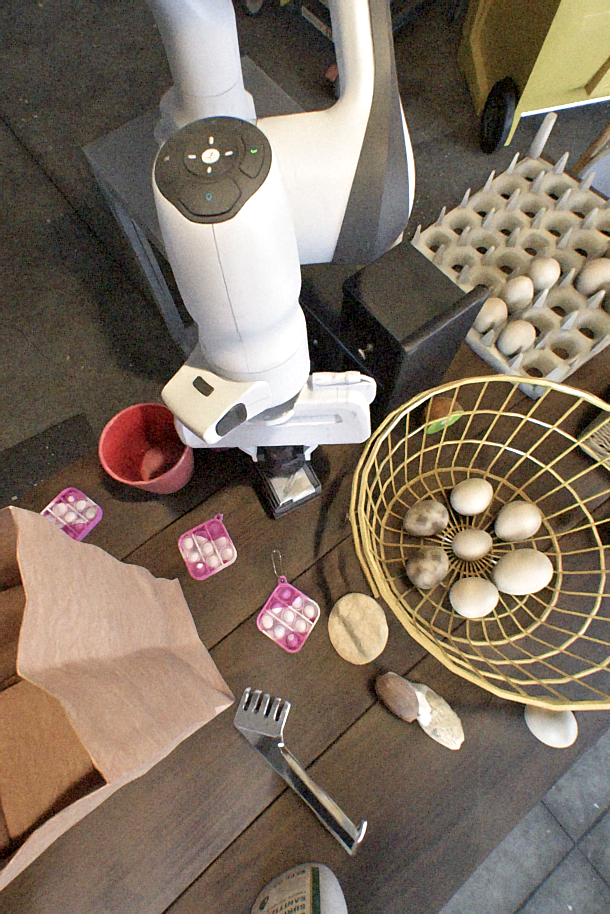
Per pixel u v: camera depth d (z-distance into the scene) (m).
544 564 0.547
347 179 0.332
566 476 0.637
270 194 0.273
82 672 0.291
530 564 0.546
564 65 1.600
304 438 0.482
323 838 0.513
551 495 0.628
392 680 0.523
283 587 0.592
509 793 0.521
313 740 0.541
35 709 0.562
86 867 0.514
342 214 0.343
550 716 0.495
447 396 0.685
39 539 0.291
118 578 0.404
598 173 1.108
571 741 0.492
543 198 0.774
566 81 1.646
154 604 0.476
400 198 0.343
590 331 0.712
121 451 0.612
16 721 0.559
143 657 0.403
